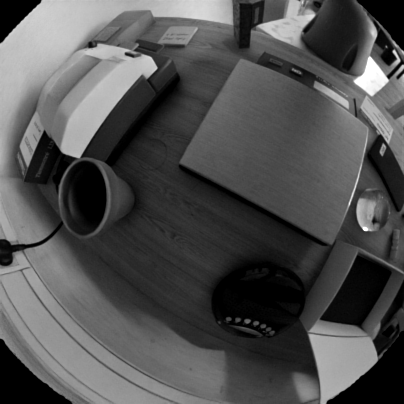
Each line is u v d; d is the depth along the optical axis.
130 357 0.167
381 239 0.194
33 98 0.296
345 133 0.182
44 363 0.052
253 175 0.204
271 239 0.238
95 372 0.089
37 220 0.307
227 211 0.252
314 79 0.212
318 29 0.229
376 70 0.247
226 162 0.211
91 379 0.076
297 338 0.211
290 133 0.198
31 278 0.145
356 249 0.161
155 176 0.276
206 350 0.250
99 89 0.162
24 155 0.265
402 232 0.178
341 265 0.177
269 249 0.237
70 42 0.282
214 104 0.218
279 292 0.182
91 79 0.159
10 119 0.253
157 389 0.104
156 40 0.302
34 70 0.241
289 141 0.198
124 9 0.331
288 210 0.194
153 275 0.267
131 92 0.208
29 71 0.227
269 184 0.200
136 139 0.287
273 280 0.187
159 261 0.266
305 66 0.239
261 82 0.208
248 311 0.188
